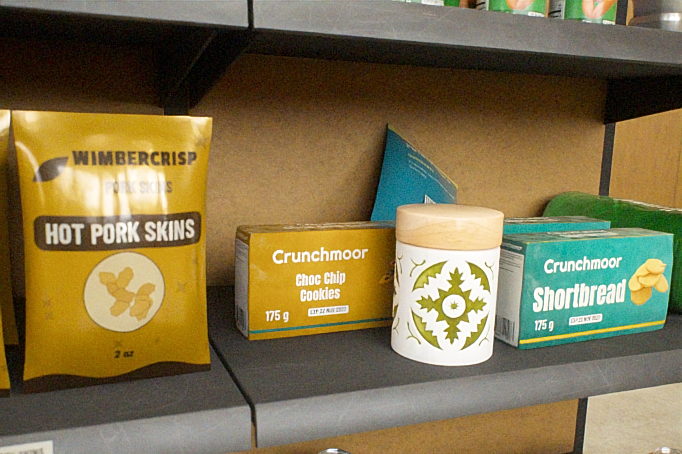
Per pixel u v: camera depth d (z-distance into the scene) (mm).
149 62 810
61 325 512
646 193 3222
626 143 3327
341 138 920
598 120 1082
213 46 695
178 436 499
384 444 1028
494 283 634
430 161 970
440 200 883
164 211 524
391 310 733
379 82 927
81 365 532
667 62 653
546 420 1144
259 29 502
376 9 536
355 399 553
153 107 821
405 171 870
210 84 714
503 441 1116
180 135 542
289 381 573
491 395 603
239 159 871
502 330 692
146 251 523
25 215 505
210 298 822
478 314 622
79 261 502
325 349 656
